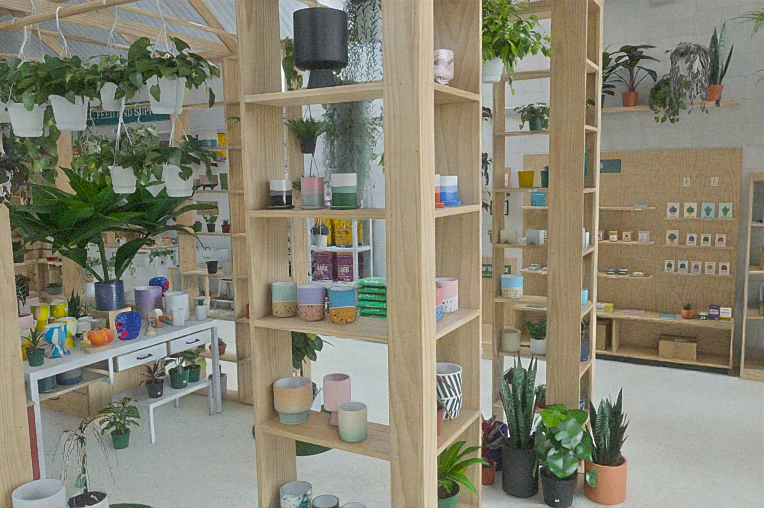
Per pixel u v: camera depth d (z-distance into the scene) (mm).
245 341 5213
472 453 2160
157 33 4318
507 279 3976
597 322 6264
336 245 7422
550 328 3581
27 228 3979
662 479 3786
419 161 1649
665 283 6107
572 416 3535
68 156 6113
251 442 4426
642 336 6275
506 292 3990
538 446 3424
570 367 3551
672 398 5120
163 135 9176
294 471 2214
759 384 5412
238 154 5042
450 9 2013
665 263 6073
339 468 4008
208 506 3575
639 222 6156
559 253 3506
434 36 2050
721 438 4345
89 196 4316
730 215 5743
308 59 1797
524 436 3565
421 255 1679
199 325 4759
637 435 4420
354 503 2018
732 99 5676
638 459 4054
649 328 6235
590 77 3731
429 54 1667
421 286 1690
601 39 3661
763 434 4397
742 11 5561
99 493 3328
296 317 2019
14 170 2735
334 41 1798
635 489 3674
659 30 5895
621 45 6068
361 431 1885
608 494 3489
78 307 5380
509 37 3104
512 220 6794
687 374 5711
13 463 2951
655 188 6051
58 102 2383
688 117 5863
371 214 1739
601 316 6115
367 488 3746
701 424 4589
